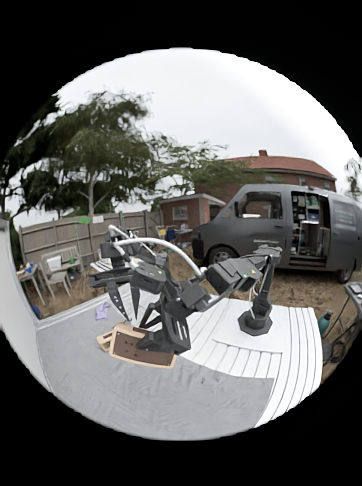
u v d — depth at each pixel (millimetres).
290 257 1858
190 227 6253
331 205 960
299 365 142
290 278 1970
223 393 181
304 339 261
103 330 508
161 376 289
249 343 394
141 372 298
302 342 253
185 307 189
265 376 198
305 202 1489
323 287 1211
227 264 211
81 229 3448
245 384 195
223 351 398
